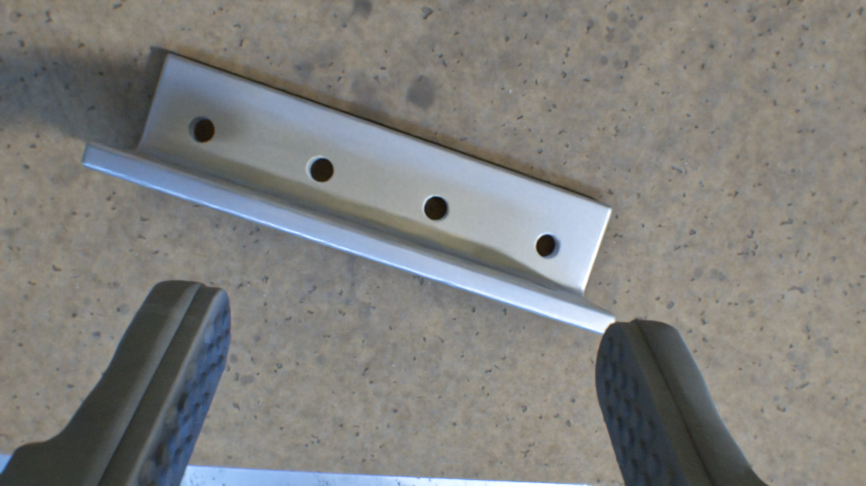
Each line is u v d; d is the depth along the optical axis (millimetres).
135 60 202
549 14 211
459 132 212
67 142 202
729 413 227
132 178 166
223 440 213
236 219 208
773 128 220
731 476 78
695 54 216
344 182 203
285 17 205
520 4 210
